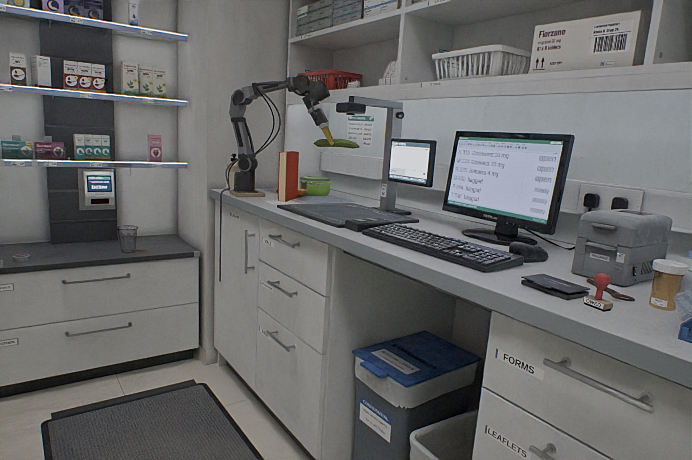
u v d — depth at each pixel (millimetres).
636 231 992
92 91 2203
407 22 1660
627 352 731
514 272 1084
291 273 1678
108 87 2305
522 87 1284
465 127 1776
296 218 1603
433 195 1933
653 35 1016
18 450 1714
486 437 1002
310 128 2473
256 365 1984
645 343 716
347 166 2332
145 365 2367
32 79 2040
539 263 1186
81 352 2125
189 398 2117
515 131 1601
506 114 1626
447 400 1508
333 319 1525
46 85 2053
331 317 1518
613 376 776
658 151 1247
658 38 1015
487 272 1069
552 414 871
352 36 2078
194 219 2443
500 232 1482
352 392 1637
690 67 962
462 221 1767
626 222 1003
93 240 2401
